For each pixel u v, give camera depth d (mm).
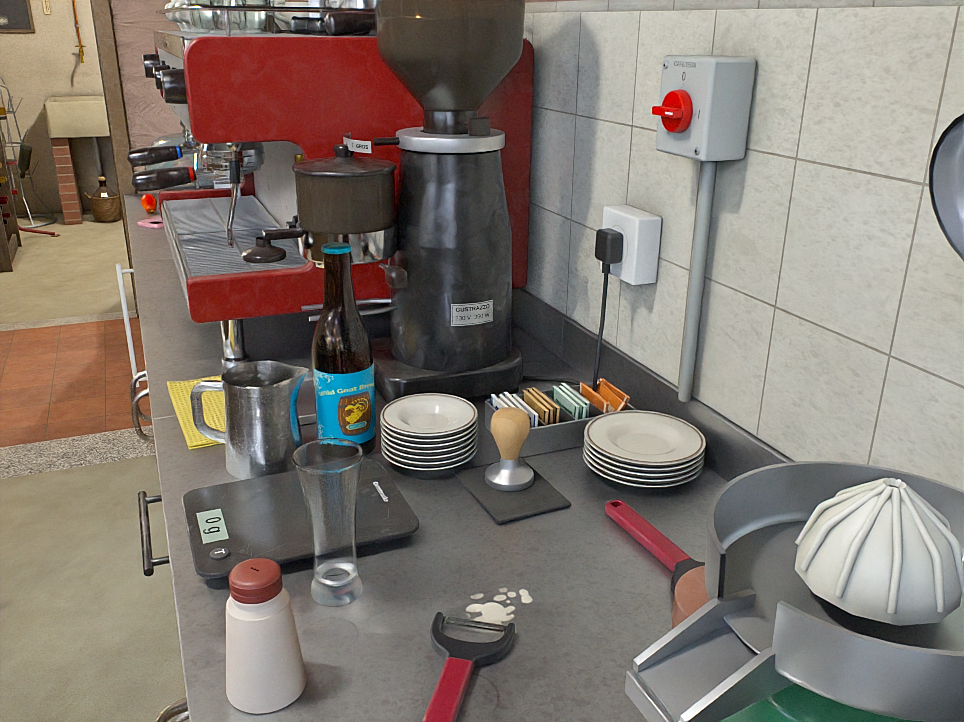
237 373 1005
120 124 2511
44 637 2074
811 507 521
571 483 984
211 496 914
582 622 755
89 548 2426
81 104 5978
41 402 3347
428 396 1061
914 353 731
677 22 972
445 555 848
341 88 1190
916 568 404
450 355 1156
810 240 826
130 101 2513
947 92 669
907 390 743
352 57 1181
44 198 6566
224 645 722
